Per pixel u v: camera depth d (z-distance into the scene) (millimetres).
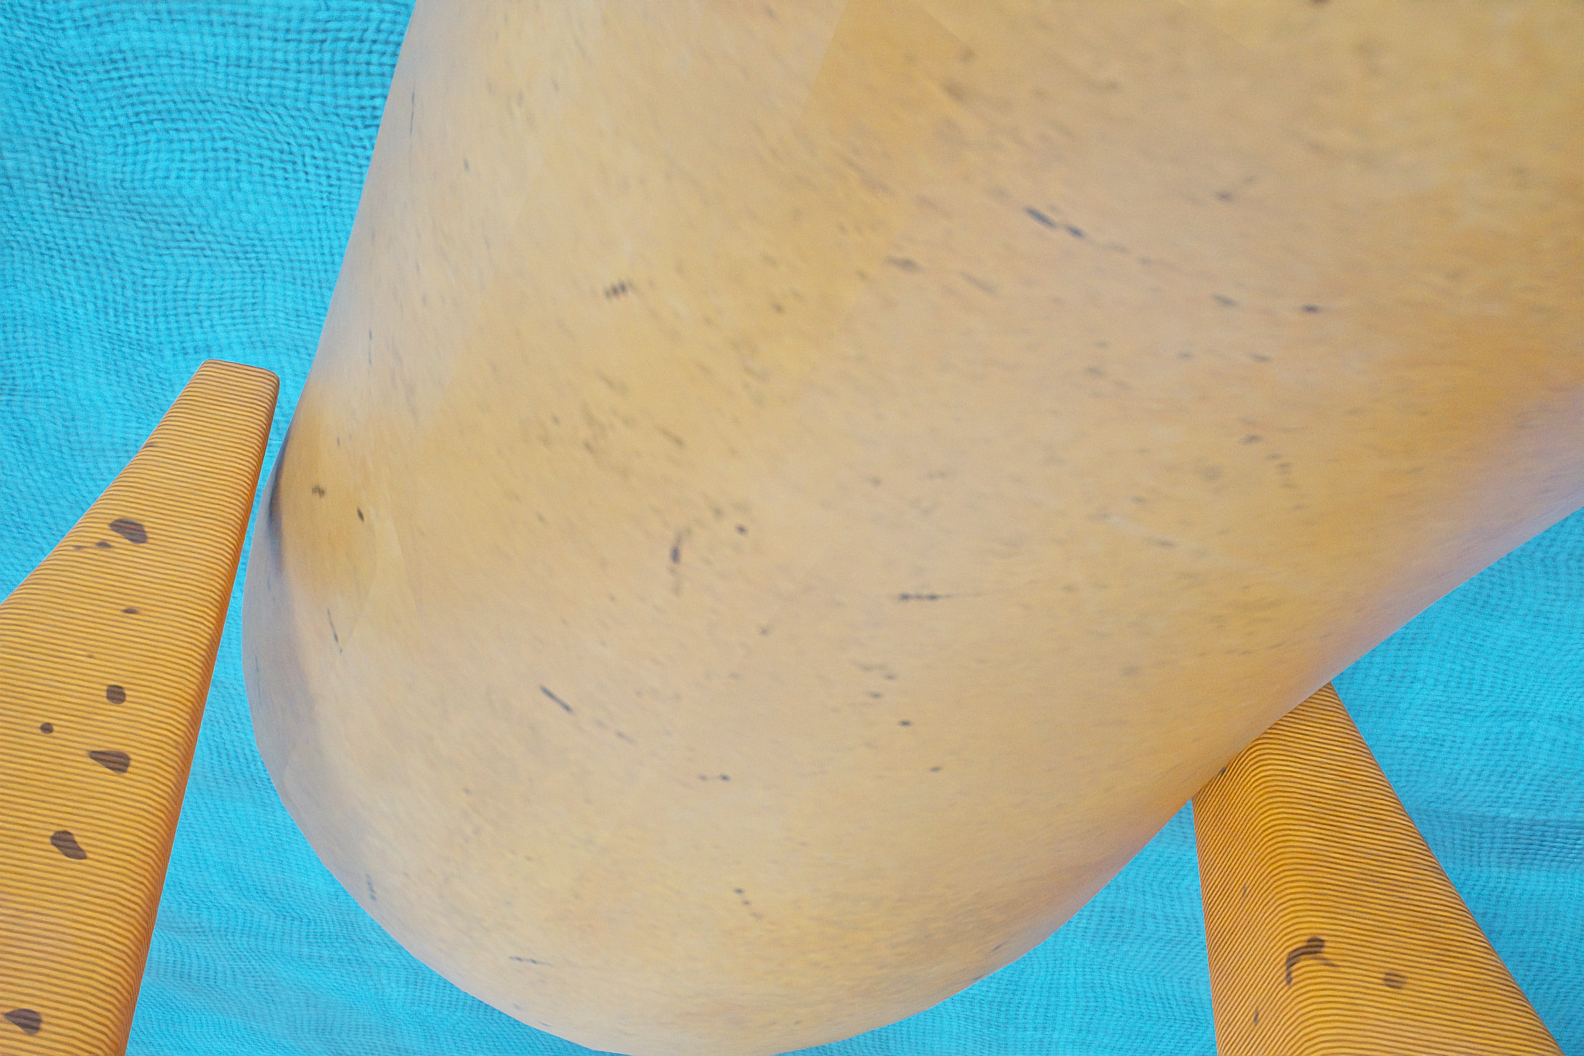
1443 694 189
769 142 85
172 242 169
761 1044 144
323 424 128
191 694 122
